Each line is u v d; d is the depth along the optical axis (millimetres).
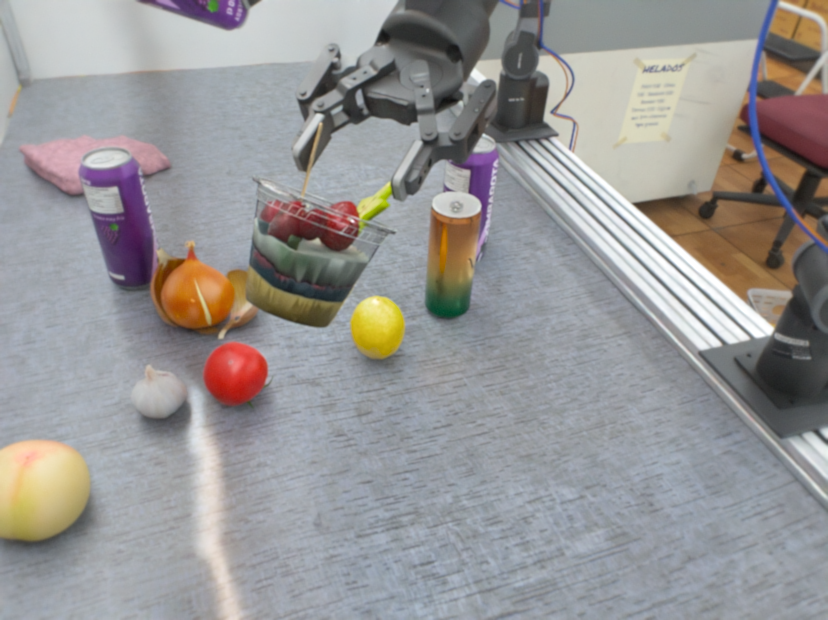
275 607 520
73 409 670
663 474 638
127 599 520
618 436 673
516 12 1958
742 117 2405
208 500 594
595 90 2217
